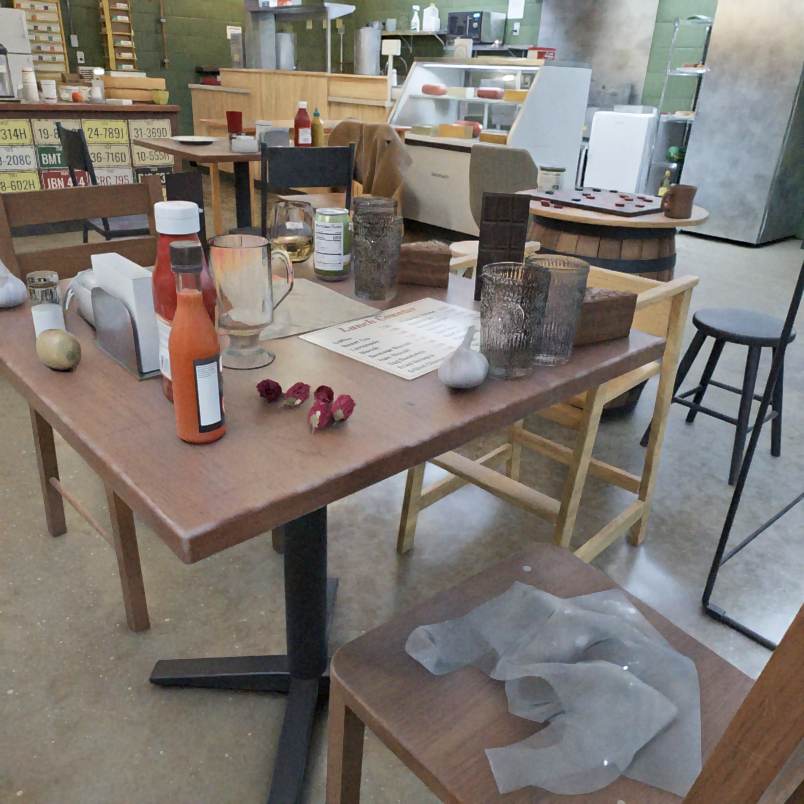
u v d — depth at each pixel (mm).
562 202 2255
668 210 2133
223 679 1300
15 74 7029
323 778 1164
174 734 1228
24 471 1988
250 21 6290
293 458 640
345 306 1050
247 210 3417
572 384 855
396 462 672
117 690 1309
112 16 7608
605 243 2184
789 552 1802
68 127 4561
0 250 1401
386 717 743
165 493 578
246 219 3432
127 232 2882
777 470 2195
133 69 7916
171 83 8656
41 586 1557
